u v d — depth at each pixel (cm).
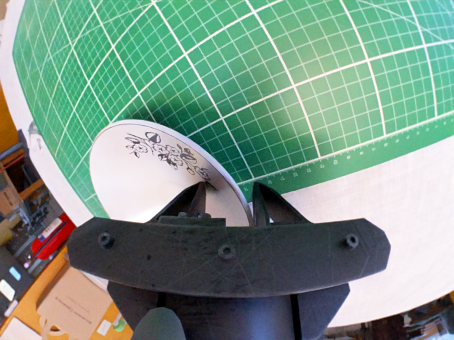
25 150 25.7
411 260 12.9
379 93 7.3
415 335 77.4
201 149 8.4
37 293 47.3
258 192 10.1
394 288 16.6
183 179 13.4
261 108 10.2
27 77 14.3
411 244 11.8
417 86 5.9
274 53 8.2
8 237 381.2
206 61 9.4
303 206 13.4
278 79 9.0
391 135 8.2
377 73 6.7
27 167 154.5
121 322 74.3
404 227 11.2
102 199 14.5
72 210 32.1
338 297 5.4
